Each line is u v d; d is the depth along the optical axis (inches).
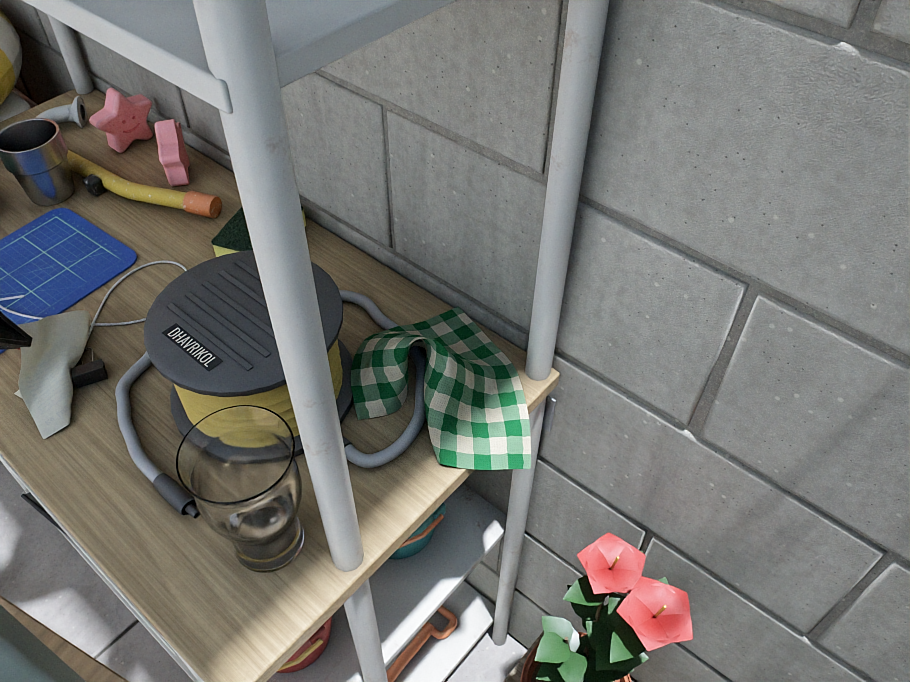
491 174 27.61
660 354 27.17
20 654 7.16
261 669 23.31
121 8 13.89
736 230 21.98
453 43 25.07
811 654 31.52
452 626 50.95
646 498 33.00
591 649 34.34
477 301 33.22
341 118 31.75
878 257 19.50
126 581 25.17
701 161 21.42
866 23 16.63
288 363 17.46
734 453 27.55
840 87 17.68
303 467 28.32
